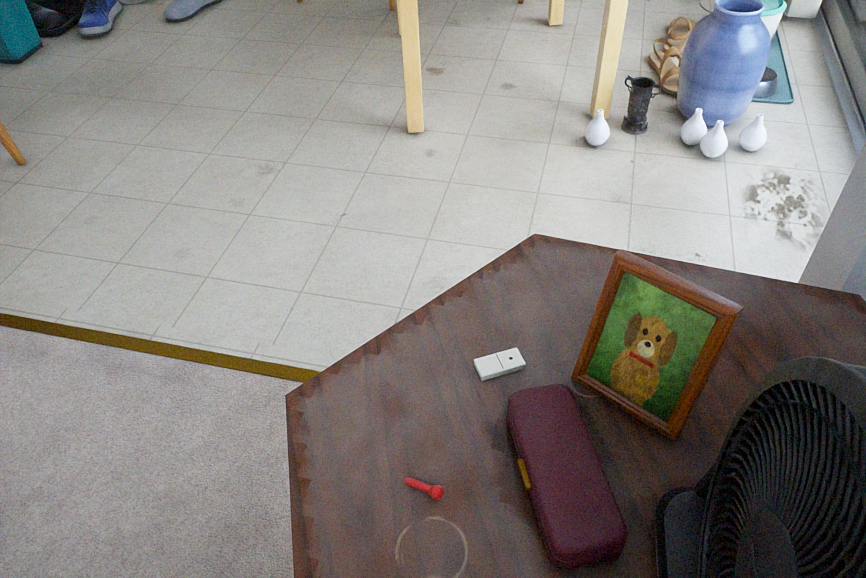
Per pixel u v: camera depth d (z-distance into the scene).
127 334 1.420
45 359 1.379
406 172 1.795
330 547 0.562
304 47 2.343
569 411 0.607
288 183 1.780
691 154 1.805
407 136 1.919
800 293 0.746
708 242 1.555
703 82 1.777
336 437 0.637
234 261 1.570
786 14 2.323
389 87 2.122
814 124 1.884
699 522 0.540
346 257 1.565
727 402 0.648
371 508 0.585
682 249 1.542
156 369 1.350
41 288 1.529
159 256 1.592
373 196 1.726
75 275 1.556
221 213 1.700
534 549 0.554
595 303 0.747
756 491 0.395
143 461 1.202
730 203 1.652
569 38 2.316
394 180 1.772
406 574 0.543
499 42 2.315
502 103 2.028
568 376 0.677
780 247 1.534
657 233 1.584
